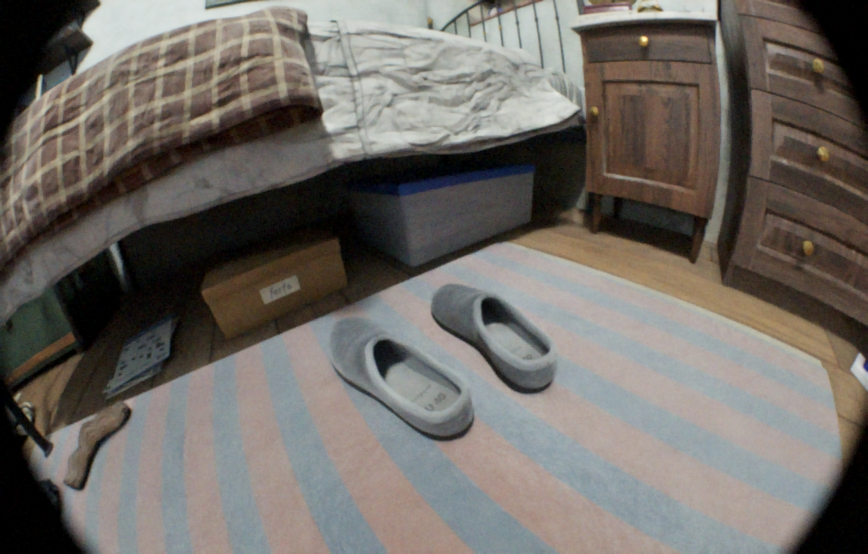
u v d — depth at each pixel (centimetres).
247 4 67.8
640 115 51.0
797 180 18.7
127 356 34.9
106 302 52.9
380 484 21.5
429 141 45.9
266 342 44.0
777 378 17.1
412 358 33.4
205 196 27.1
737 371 22.6
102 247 17.2
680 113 41.8
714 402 20.5
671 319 37.5
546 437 24.7
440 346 41.1
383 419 29.4
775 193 24.9
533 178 127.4
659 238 73.9
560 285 53.6
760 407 15.6
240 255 56.8
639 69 44.6
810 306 20.6
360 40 33.1
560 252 70.0
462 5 107.3
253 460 22.4
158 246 85.0
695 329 33.5
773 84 15.1
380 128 40.0
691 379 25.3
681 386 25.0
